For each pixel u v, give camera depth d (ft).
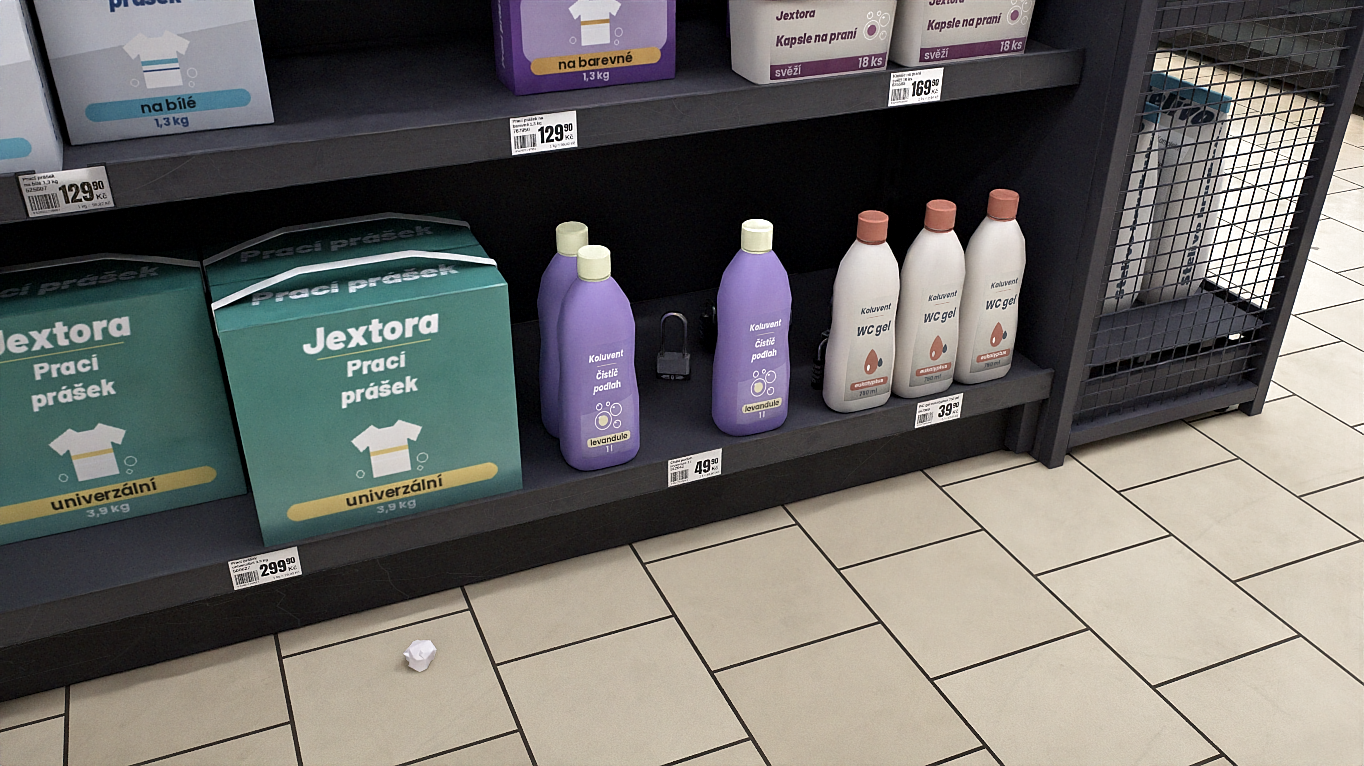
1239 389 5.778
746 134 5.731
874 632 4.528
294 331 3.868
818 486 5.247
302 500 4.177
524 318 5.731
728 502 5.081
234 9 3.759
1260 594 4.732
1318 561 4.915
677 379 5.251
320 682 4.284
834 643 4.474
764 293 4.553
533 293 5.686
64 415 4.085
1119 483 5.397
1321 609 4.656
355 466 4.195
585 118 4.011
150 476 4.313
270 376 3.910
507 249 5.523
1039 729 4.106
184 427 4.275
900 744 4.044
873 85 4.396
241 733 4.072
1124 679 4.318
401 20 4.850
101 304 3.956
